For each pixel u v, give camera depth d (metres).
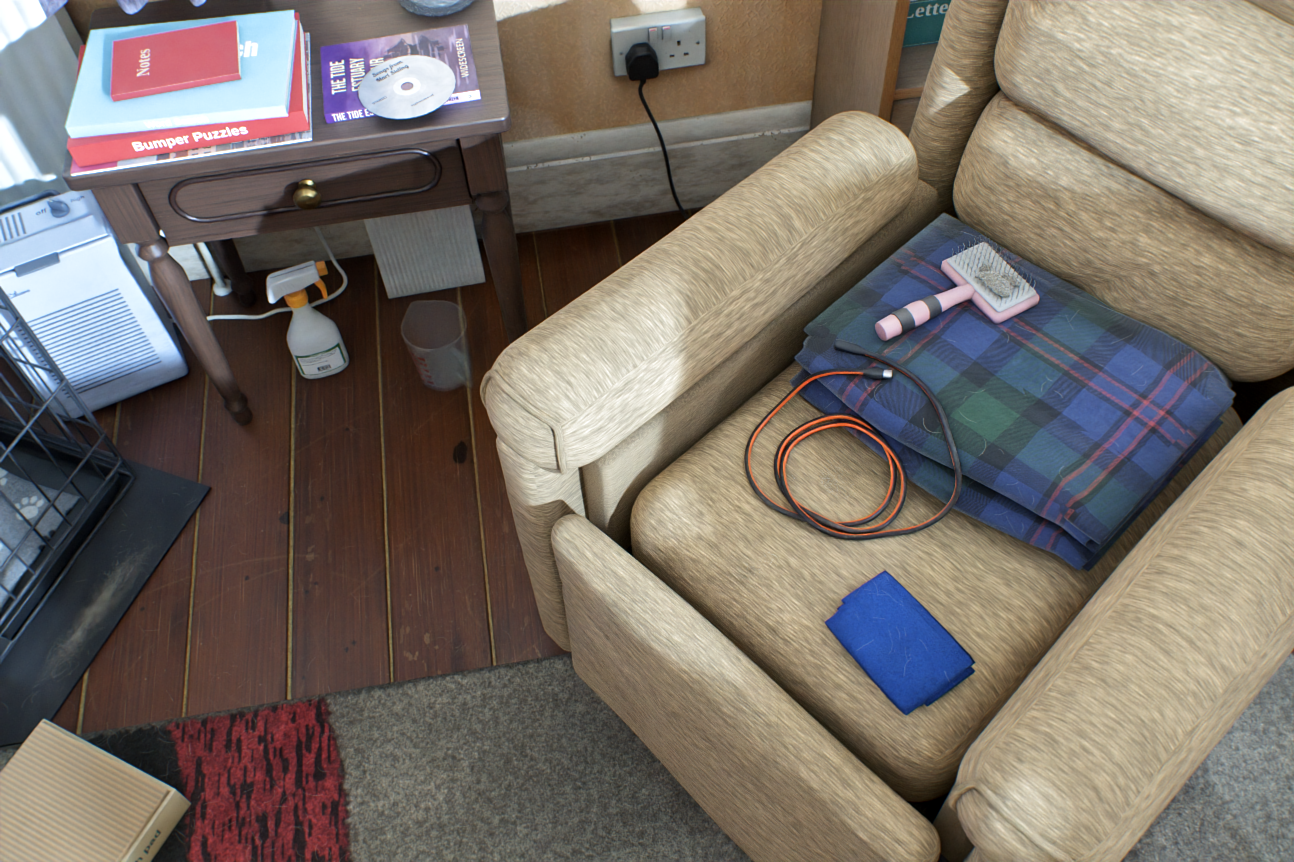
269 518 1.769
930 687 1.038
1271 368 1.175
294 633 1.657
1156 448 1.118
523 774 1.520
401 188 1.528
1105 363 1.172
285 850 1.476
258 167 1.464
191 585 1.711
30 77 1.632
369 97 1.435
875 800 1.011
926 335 1.206
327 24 1.548
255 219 1.531
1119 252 1.191
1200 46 1.064
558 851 1.461
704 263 1.161
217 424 1.875
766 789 1.114
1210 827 1.446
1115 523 1.077
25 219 1.689
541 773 1.519
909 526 1.165
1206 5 1.070
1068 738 0.876
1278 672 1.557
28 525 1.752
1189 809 1.460
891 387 1.167
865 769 1.035
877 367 1.170
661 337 1.129
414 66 1.466
